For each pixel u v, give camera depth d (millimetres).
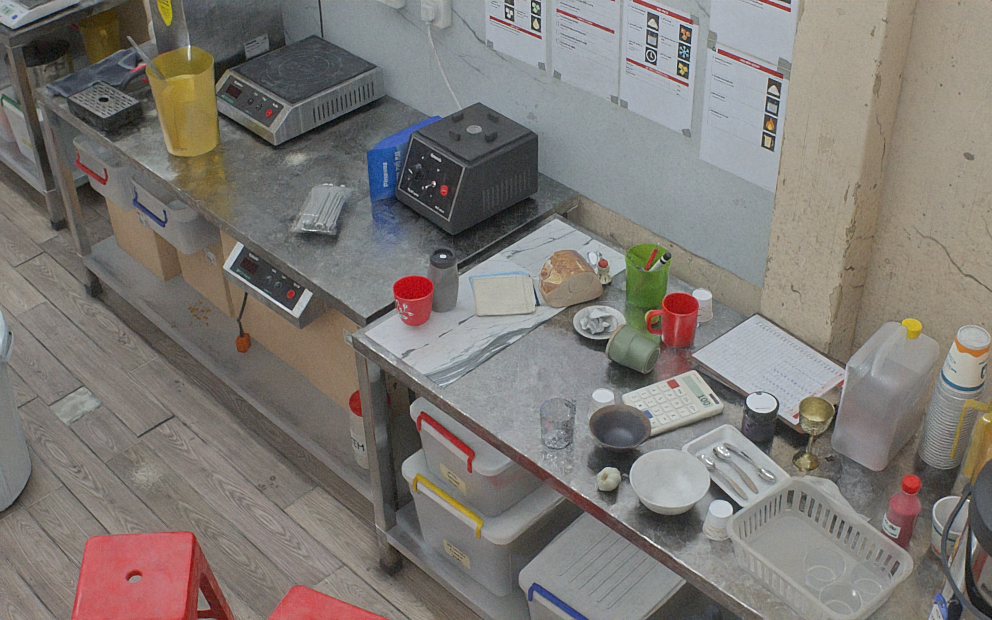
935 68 2274
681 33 2694
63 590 3164
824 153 2415
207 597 2934
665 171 2936
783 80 2549
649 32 2761
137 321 4054
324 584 3191
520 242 2999
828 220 2487
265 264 3244
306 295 3147
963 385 2258
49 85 3652
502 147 2995
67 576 3202
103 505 3407
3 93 4444
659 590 2717
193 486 3467
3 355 3153
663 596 2705
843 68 2287
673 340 2675
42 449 3581
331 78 3451
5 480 3317
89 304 4129
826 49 2295
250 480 3486
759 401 2432
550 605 2697
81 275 4260
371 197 3139
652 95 2847
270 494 3443
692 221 2947
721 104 2706
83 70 3717
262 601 3145
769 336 2676
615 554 2803
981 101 2233
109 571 2651
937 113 2318
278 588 3180
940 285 2500
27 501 3415
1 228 4500
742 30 2567
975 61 2203
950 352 2266
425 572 3222
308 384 3550
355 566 3239
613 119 2982
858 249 2532
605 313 2707
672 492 2353
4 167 4844
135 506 3405
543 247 2982
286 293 3179
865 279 2643
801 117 2415
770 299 2711
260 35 3588
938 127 2331
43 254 4363
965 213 2375
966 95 2251
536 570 2771
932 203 2422
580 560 2793
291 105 3341
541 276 2797
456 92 3379
